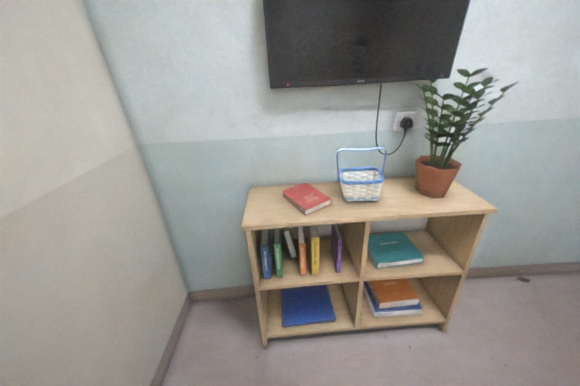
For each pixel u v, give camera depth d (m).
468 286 1.502
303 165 1.115
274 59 0.841
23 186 0.582
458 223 1.076
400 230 1.320
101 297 0.787
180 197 1.140
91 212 0.762
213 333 1.291
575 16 0.934
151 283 1.058
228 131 1.017
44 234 0.622
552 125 1.123
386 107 1.024
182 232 1.231
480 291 1.470
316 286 1.400
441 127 0.889
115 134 0.889
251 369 1.137
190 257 1.308
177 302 1.284
